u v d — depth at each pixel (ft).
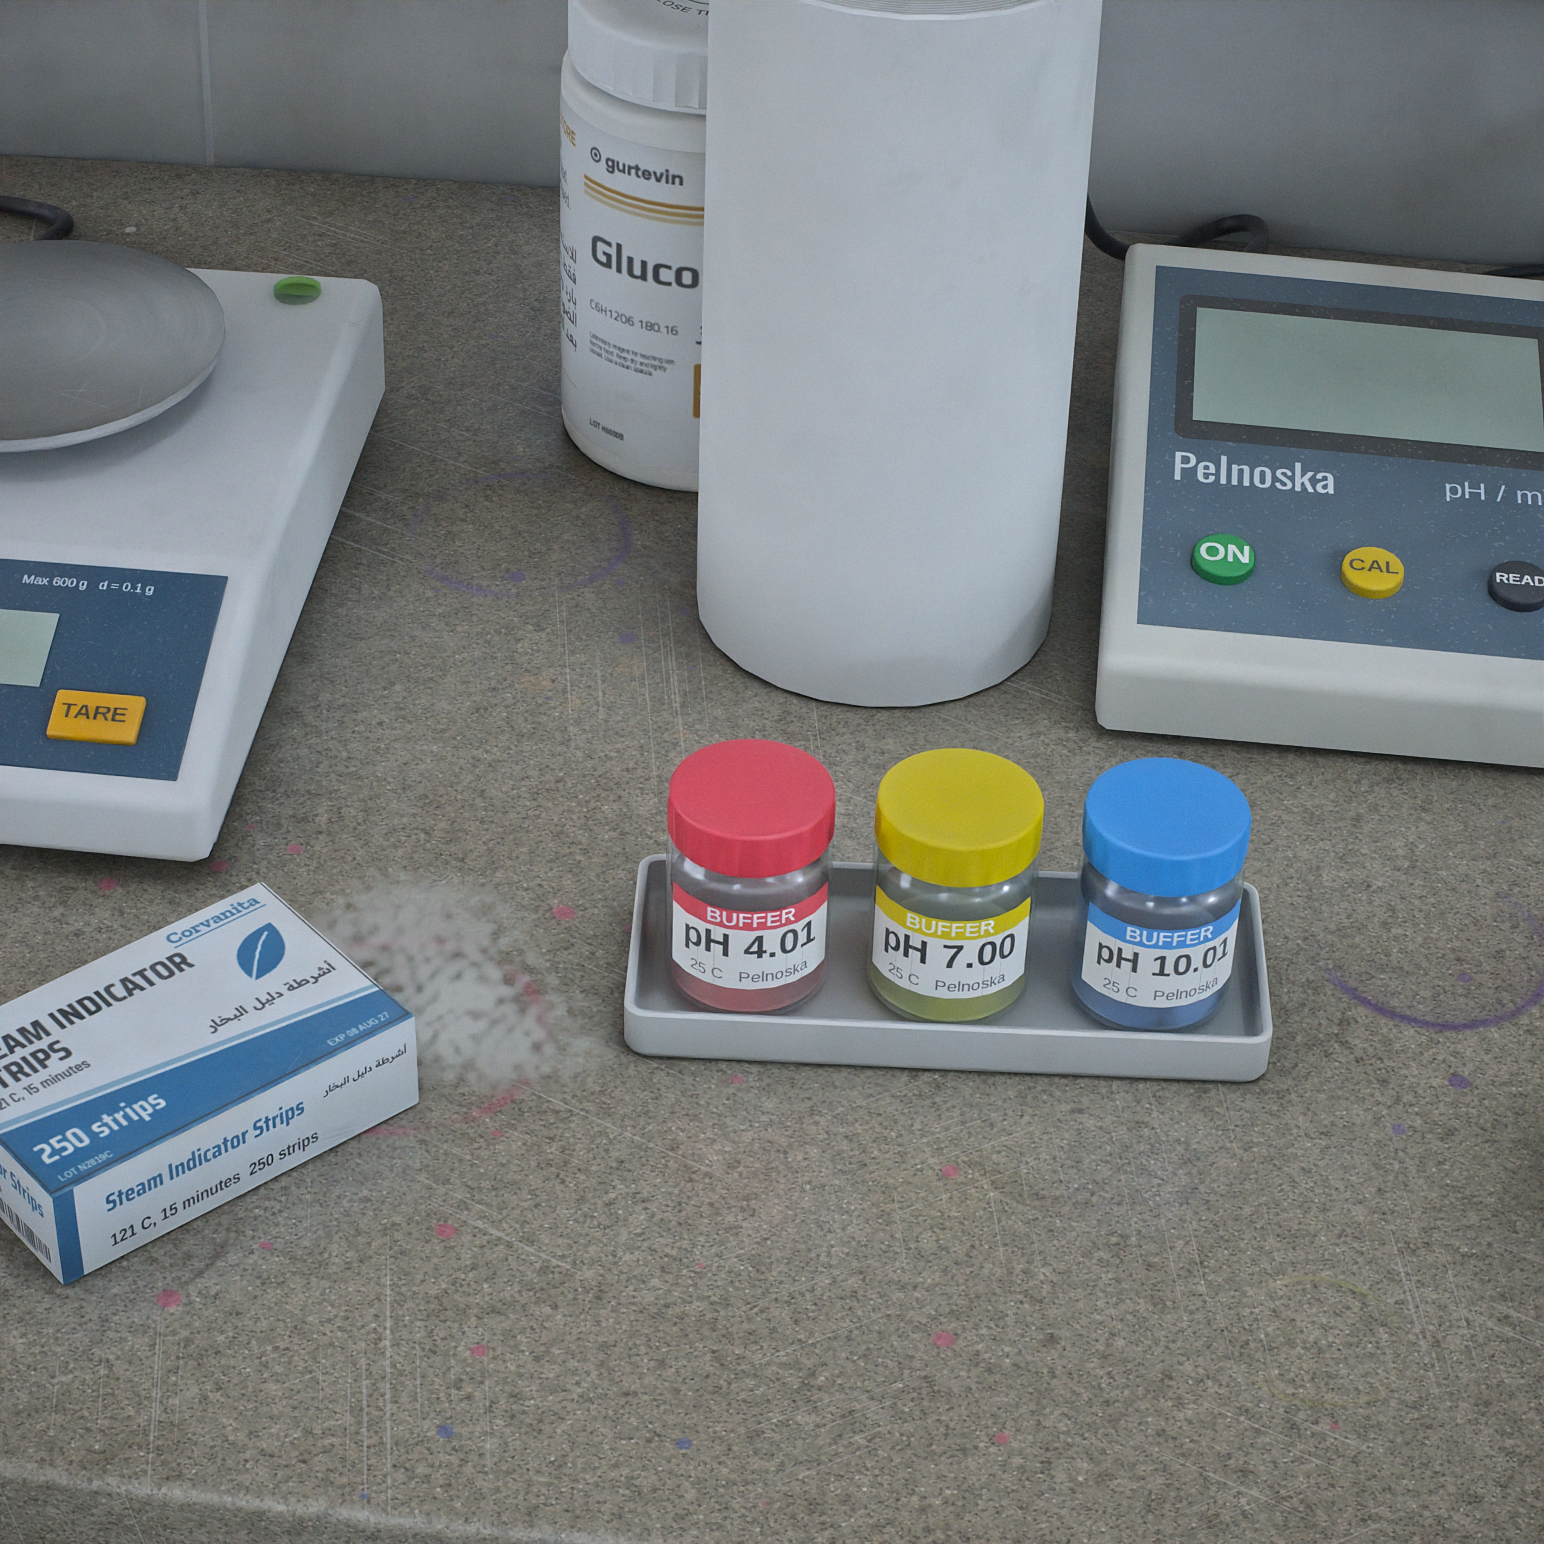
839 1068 3.108
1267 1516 2.710
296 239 4.253
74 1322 2.832
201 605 3.341
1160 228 4.336
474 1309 2.863
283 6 4.276
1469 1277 2.921
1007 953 3.096
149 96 4.368
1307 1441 2.773
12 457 3.510
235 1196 2.951
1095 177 4.305
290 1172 2.981
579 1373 2.811
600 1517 2.692
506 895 3.281
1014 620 3.531
